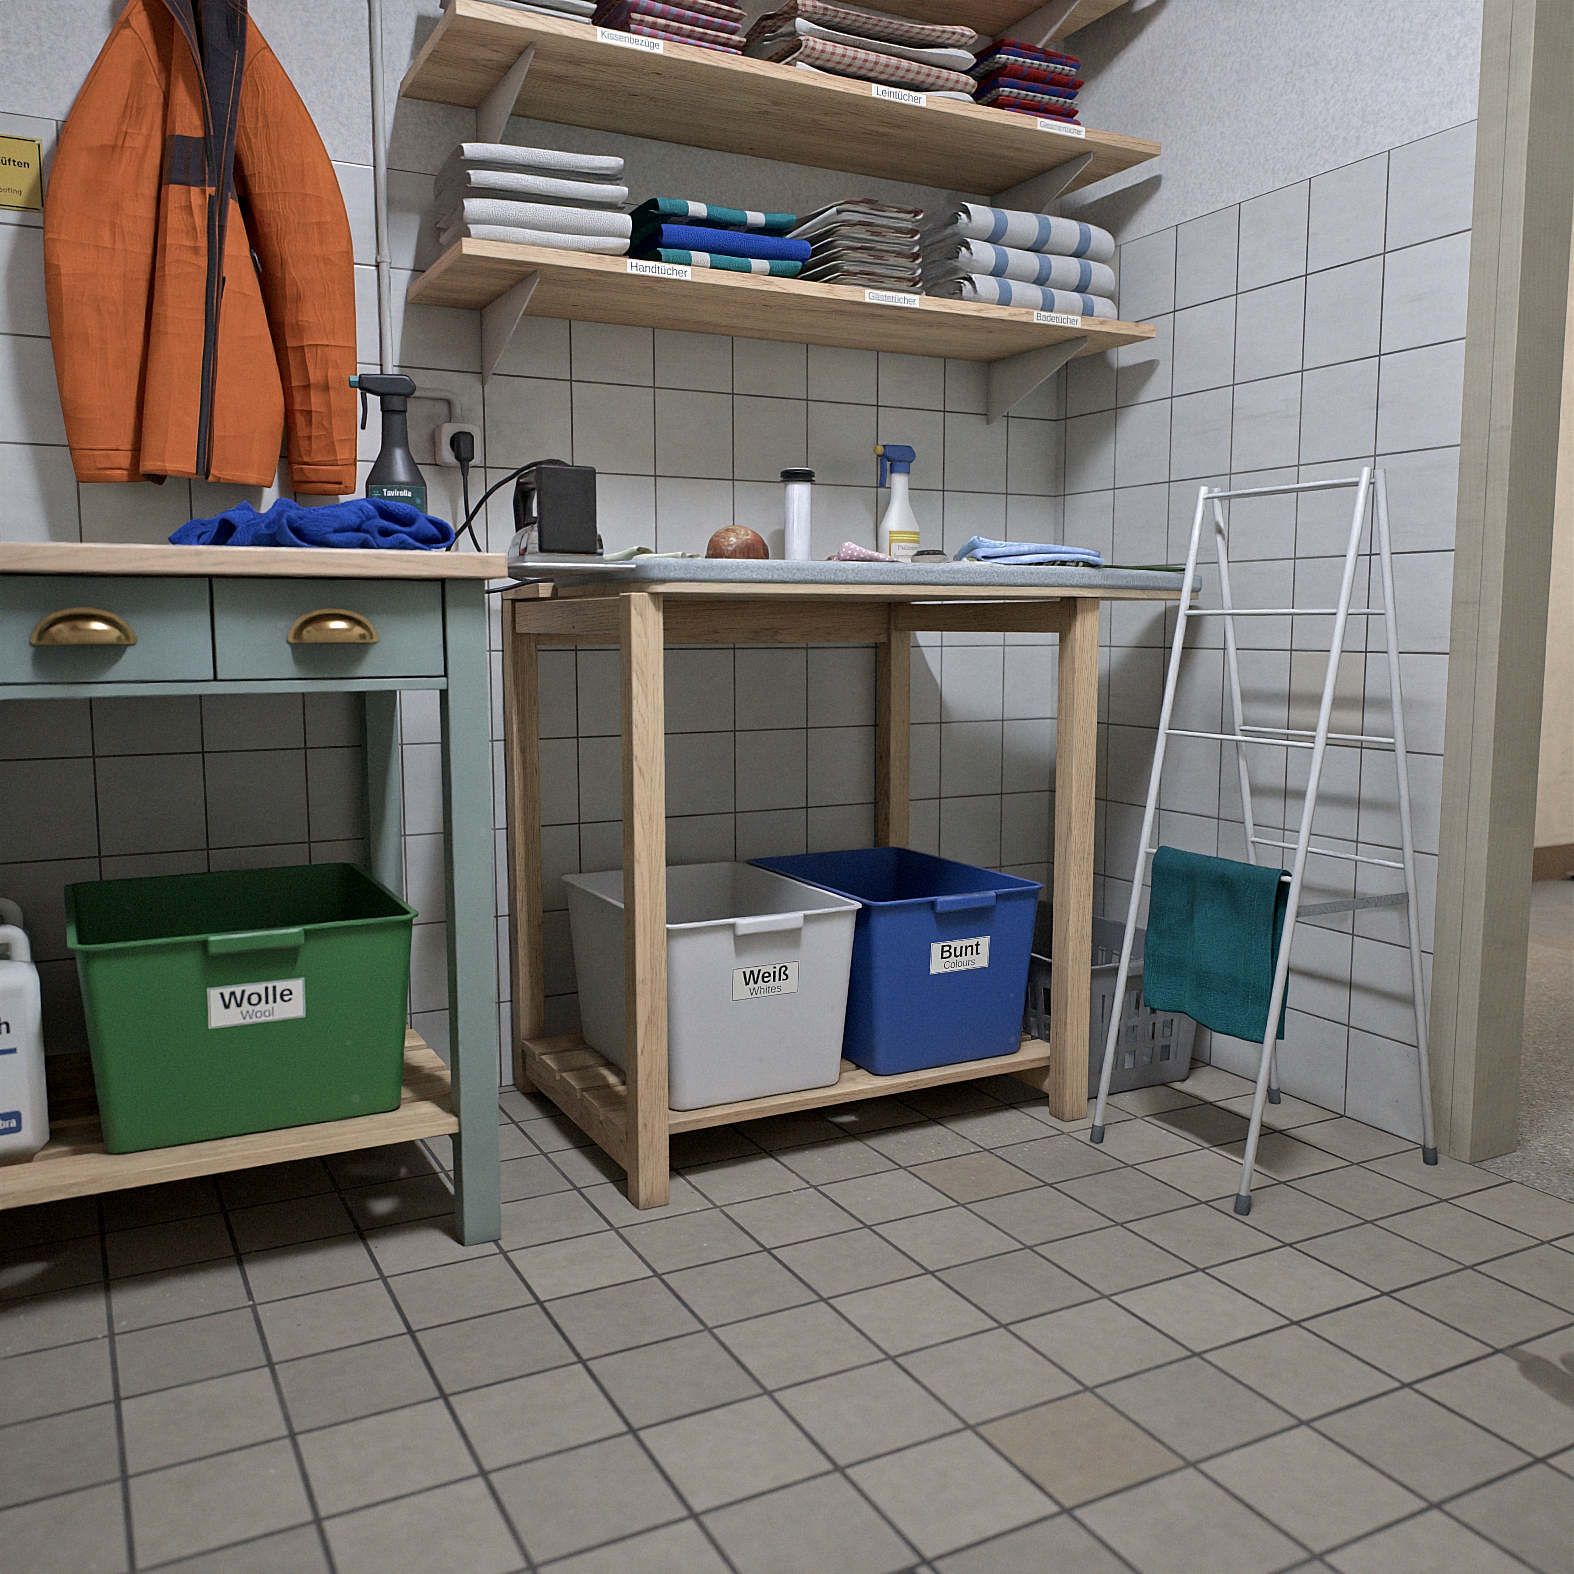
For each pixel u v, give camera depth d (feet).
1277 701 7.732
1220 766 8.137
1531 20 6.214
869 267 7.430
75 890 6.516
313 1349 5.086
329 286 6.648
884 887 8.634
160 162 6.404
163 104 6.439
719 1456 4.430
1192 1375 4.904
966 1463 4.392
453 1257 5.822
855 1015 7.244
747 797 8.498
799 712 8.604
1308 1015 7.659
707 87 7.037
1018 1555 3.959
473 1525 4.093
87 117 6.153
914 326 7.862
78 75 6.504
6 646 4.915
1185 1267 5.726
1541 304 6.416
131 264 6.341
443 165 6.853
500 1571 3.894
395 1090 5.928
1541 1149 7.004
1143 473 8.571
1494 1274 5.662
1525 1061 8.408
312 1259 5.805
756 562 6.140
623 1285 5.575
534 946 7.779
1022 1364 4.978
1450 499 6.716
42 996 6.825
